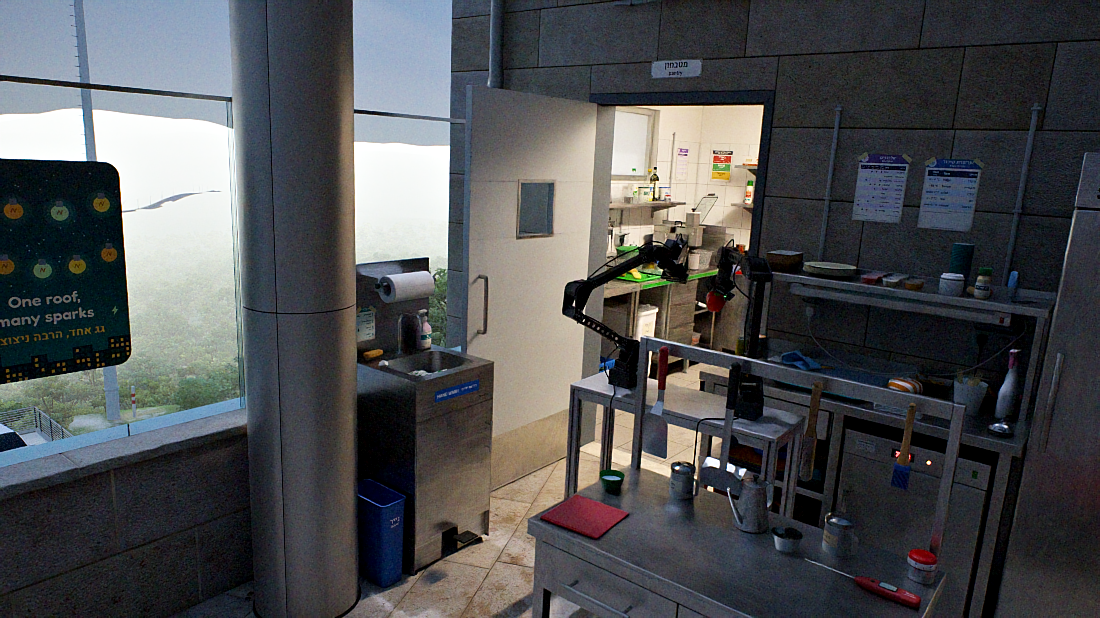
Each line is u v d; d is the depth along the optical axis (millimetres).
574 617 2132
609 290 5140
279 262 2468
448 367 3394
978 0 2947
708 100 3724
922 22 3085
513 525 3619
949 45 3031
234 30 2365
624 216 6401
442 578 3140
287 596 2741
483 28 4606
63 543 2467
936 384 3046
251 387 2614
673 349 2112
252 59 2340
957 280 2865
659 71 3876
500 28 4412
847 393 1817
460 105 4822
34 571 2411
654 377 6224
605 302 5968
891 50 3174
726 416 1987
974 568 2719
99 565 2570
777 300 3647
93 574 2560
